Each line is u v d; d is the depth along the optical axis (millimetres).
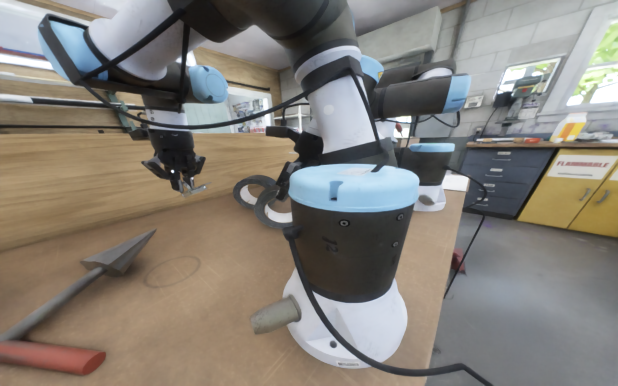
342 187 99
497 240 1498
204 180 598
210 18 137
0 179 333
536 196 1634
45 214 381
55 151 368
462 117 2160
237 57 2861
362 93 179
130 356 169
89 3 1666
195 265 291
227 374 154
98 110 2000
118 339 185
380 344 148
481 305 944
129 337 186
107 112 2052
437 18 1832
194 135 541
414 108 297
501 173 1722
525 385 643
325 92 194
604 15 1424
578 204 1505
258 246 336
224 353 169
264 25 149
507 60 1801
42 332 195
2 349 167
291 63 202
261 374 153
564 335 793
